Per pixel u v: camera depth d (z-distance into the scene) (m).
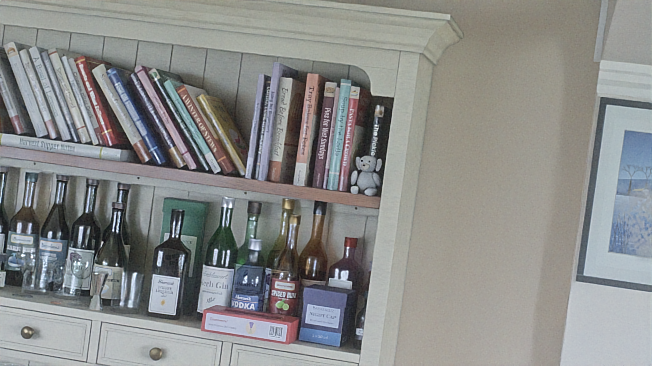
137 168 2.995
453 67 3.129
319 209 3.119
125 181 3.257
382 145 3.009
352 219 3.160
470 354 3.117
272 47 2.908
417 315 3.143
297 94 3.060
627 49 2.555
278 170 2.988
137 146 3.050
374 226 3.149
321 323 2.937
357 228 3.158
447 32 2.902
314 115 2.974
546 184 3.084
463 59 3.124
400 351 3.150
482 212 3.113
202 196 3.236
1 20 3.037
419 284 3.142
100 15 2.981
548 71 3.084
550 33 3.084
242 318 2.888
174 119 3.036
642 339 2.844
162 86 3.040
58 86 3.095
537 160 3.088
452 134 3.128
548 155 3.083
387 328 2.926
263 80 2.993
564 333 2.878
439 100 3.135
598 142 2.839
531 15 3.093
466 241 3.120
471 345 3.116
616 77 2.836
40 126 3.108
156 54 3.261
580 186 3.068
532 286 3.089
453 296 3.126
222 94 3.227
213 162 3.006
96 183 3.232
